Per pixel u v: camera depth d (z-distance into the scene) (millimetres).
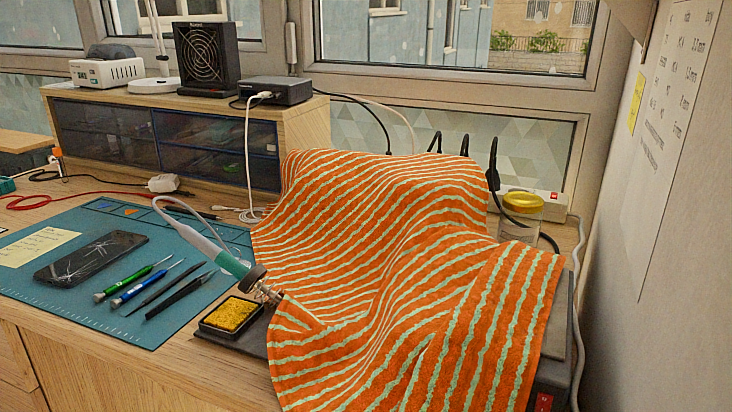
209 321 538
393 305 512
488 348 431
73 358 791
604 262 656
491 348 431
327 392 460
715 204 269
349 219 696
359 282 627
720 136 280
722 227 252
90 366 826
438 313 481
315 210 733
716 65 310
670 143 397
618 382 434
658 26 553
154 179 936
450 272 533
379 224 656
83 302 602
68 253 719
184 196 935
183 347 528
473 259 558
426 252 565
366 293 600
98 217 839
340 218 708
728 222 245
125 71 1050
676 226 339
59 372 771
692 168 325
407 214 637
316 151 787
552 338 451
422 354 431
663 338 322
